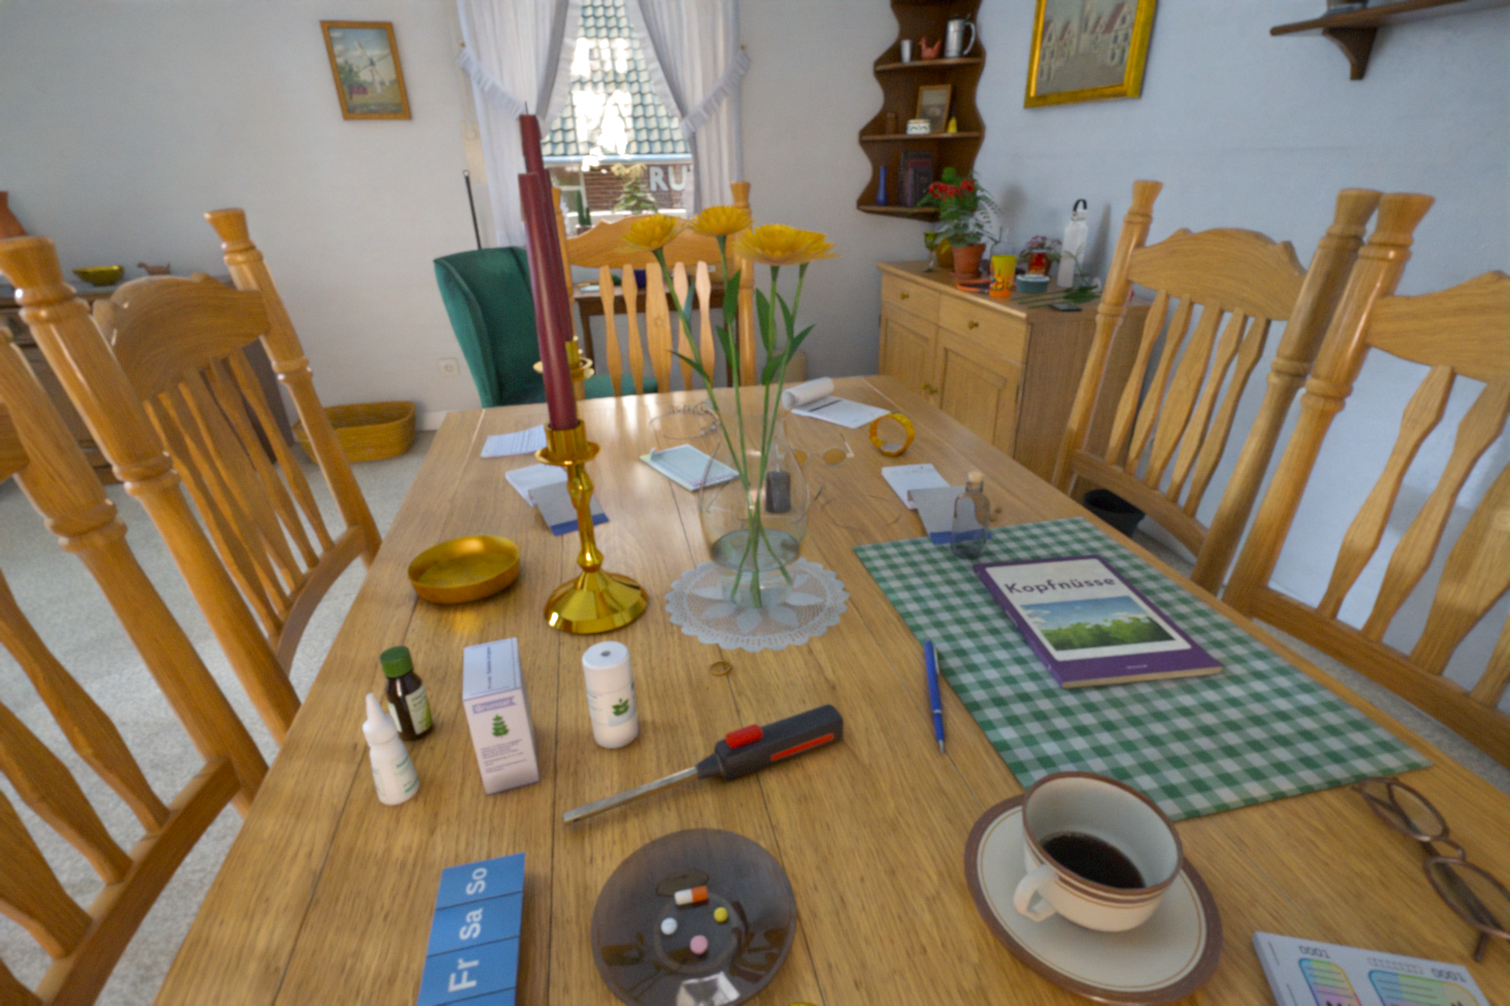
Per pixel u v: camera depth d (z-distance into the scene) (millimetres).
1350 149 1733
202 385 938
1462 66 1505
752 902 476
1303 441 933
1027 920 448
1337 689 650
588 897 482
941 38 3411
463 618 777
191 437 885
